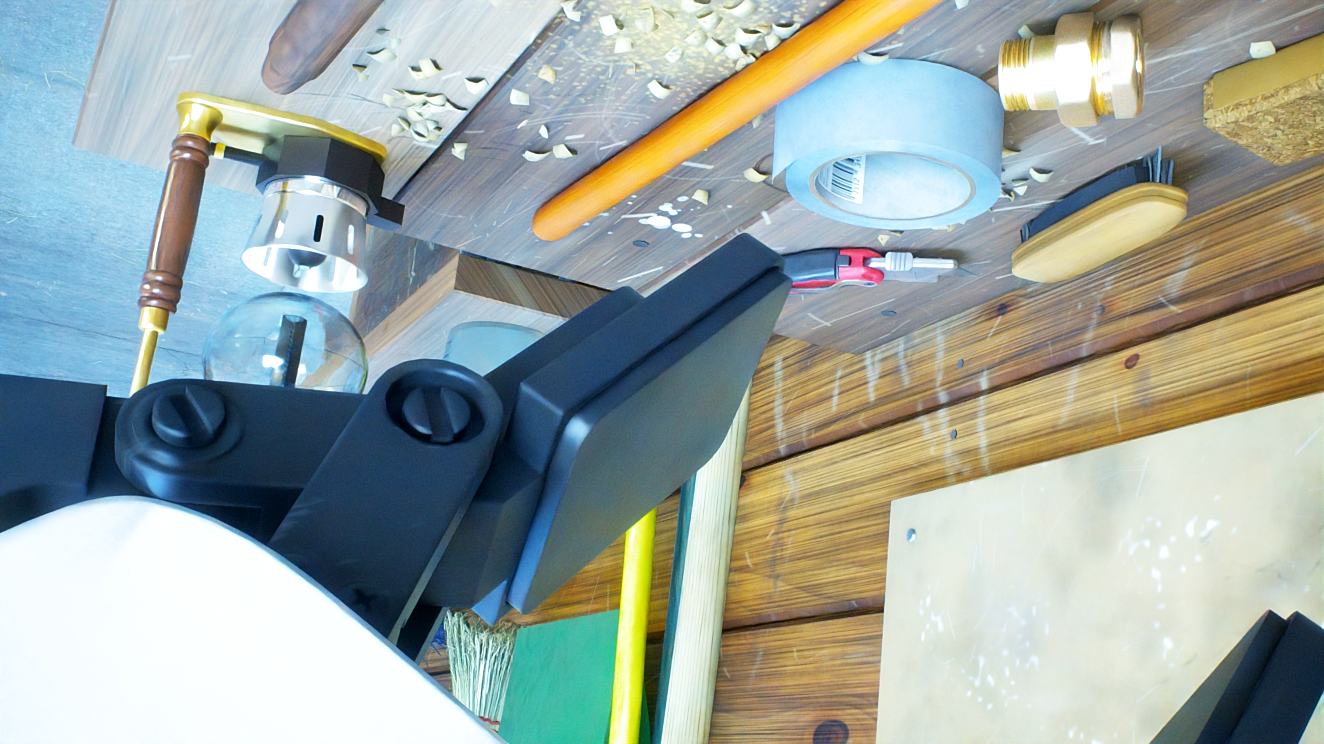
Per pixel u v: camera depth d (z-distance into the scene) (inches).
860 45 27.48
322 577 4.72
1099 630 34.04
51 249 155.94
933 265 38.28
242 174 38.84
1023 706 35.78
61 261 159.27
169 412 5.20
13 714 3.77
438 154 36.45
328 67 32.65
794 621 47.98
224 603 4.22
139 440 5.16
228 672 4.04
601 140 34.62
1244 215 33.84
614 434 5.72
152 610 4.13
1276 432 30.70
